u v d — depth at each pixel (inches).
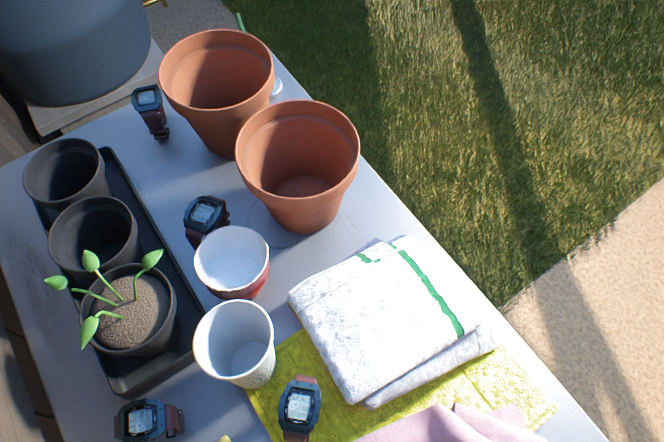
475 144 72.86
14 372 21.56
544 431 21.24
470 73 80.03
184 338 22.99
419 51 82.16
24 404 20.81
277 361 22.49
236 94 29.32
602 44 84.34
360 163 28.42
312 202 21.26
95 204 23.12
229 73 28.19
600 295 61.02
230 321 20.62
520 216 66.53
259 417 21.28
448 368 21.20
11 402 19.90
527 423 21.25
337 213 26.68
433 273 22.26
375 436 20.91
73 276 24.37
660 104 77.14
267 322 19.51
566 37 85.15
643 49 83.84
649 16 88.74
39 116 62.56
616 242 64.81
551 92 78.13
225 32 26.32
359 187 27.56
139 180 27.62
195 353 18.44
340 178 25.76
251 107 24.21
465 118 74.61
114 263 21.38
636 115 76.26
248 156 23.40
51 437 25.65
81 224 23.19
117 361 22.41
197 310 23.65
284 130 24.84
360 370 19.76
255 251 23.43
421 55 82.30
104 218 23.68
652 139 73.86
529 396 21.83
